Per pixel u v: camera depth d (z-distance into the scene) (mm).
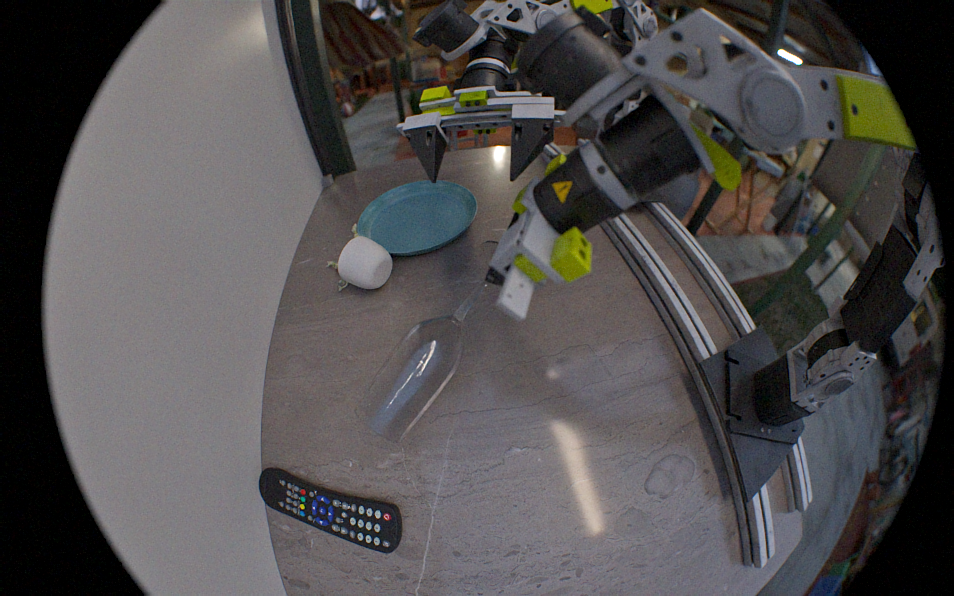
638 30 213
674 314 339
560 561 190
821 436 637
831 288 1507
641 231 493
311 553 167
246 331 273
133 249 70
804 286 1418
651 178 133
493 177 590
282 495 191
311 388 297
